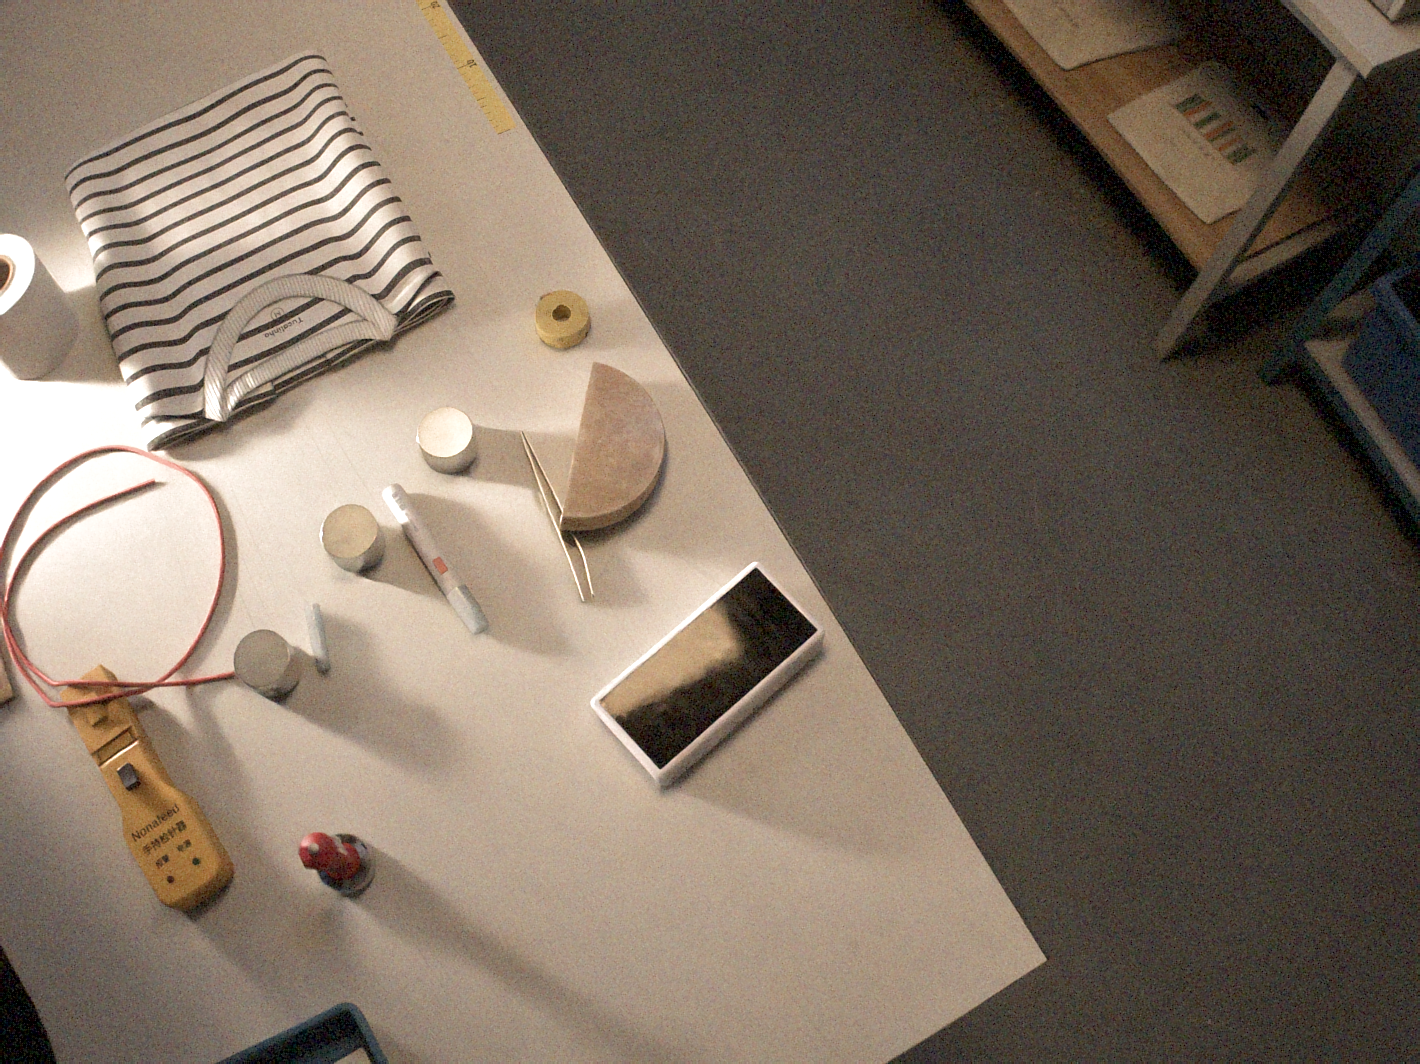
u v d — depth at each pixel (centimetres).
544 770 85.0
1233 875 167.3
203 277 96.9
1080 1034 157.6
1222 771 173.6
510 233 102.5
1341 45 129.1
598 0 227.1
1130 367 200.2
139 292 95.5
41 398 94.2
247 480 92.3
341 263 98.4
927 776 86.3
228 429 94.0
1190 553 187.4
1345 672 180.7
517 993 78.8
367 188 99.5
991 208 211.5
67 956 76.9
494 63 219.2
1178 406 197.8
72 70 109.0
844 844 84.1
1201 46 205.4
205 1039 75.6
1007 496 189.4
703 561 91.8
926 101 220.8
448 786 84.1
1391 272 164.7
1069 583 184.2
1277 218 190.1
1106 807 170.8
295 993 77.5
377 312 97.0
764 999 79.6
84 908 78.4
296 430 94.2
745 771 85.8
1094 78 199.5
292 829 82.1
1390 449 179.1
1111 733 175.2
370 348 97.5
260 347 95.8
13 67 109.2
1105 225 211.9
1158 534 188.3
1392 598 186.3
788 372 195.8
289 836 81.9
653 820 84.1
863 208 209.7
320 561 90.1
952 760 172.6
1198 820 170.5
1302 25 197.2
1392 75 183.8
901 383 196.2
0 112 106.6
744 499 94.0
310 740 84.7
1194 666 180.0
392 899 80.7
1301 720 177.3
